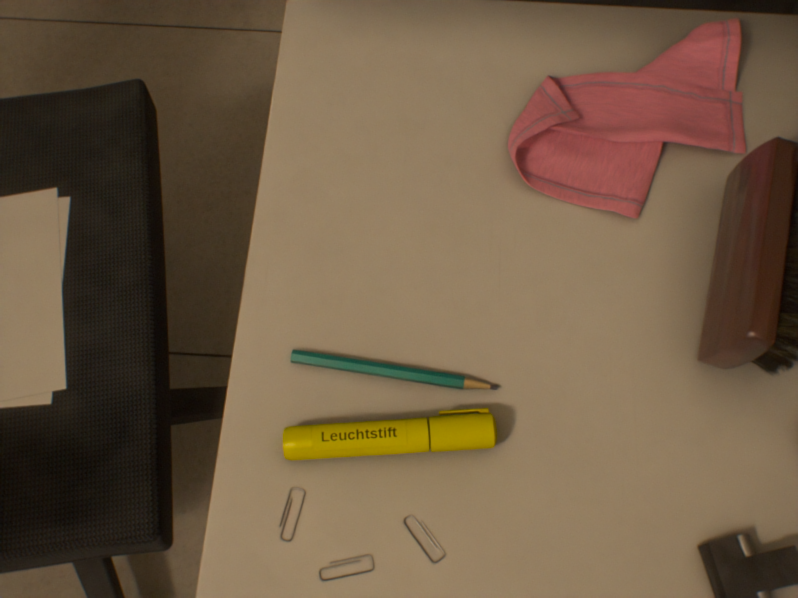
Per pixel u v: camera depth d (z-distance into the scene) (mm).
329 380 508
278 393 505
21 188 866
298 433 477
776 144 509
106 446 758
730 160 572
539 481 485
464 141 577
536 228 551
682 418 500
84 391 778
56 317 807
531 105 577
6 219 850
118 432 763
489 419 480
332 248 544
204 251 1352
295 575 464
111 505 737
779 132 582
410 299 530
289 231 549
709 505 480
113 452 756
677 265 540
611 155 571
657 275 537
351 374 510
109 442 759
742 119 584
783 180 502
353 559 467
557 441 494
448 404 503
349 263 540
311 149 574
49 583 1149
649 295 532
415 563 466
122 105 906
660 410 502
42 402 774
